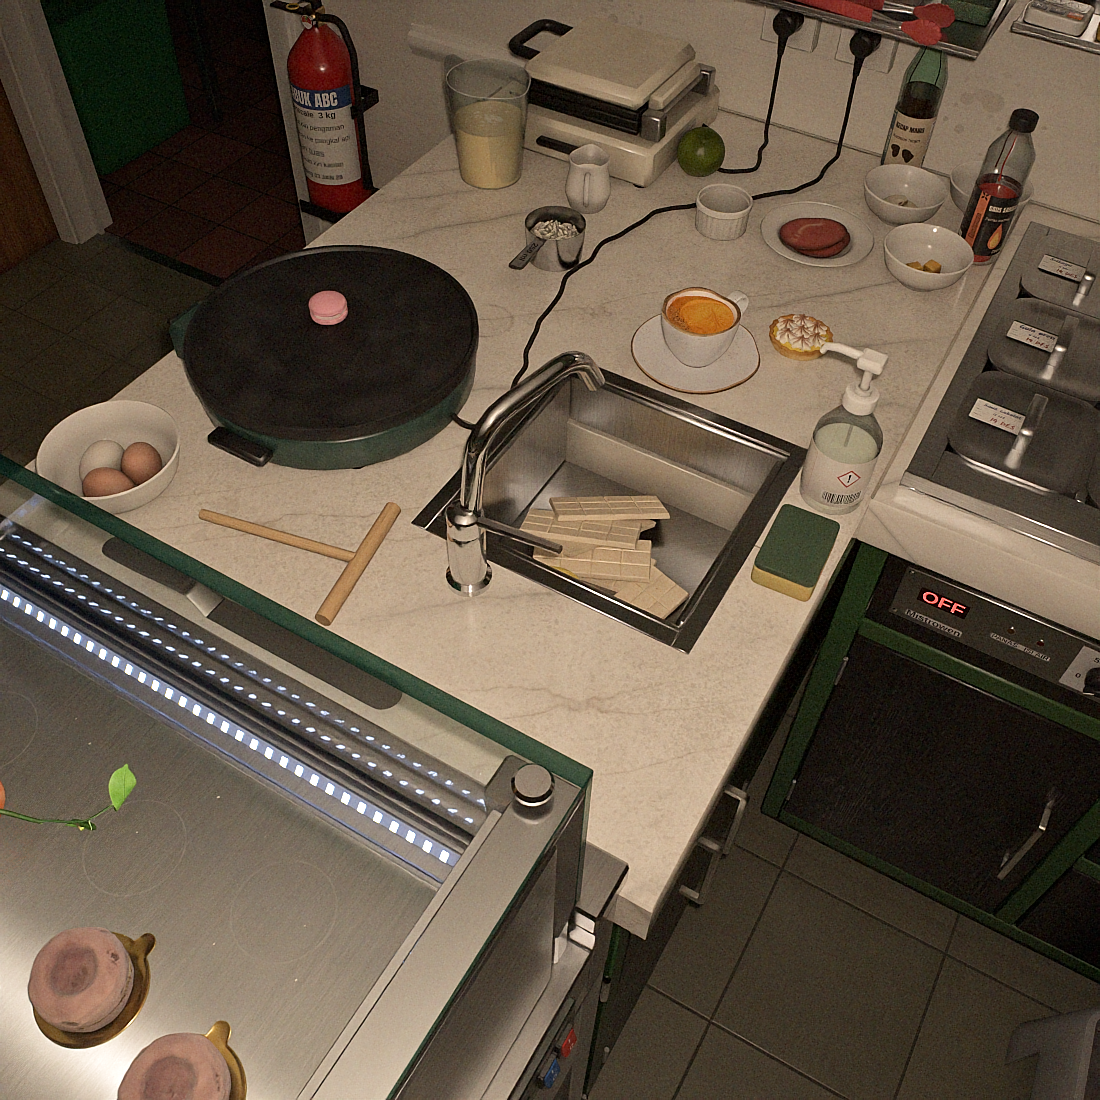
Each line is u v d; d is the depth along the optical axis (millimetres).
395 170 2190
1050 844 1456
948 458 1198
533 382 948
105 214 3044
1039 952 1748
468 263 1429
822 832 1750
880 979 1722
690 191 1557
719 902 1803
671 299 1266
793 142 1657
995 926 1671
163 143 3381
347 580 1053
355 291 1251
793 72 1617
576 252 1407
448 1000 578
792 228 1470
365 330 1204
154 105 3281
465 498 982
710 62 1676
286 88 2171
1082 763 1313
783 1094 1607
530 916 673
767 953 1748
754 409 1252
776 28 1528
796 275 1427
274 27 2075
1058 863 1476
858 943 1761
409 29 1931
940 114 1544
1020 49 1428
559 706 983
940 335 1350
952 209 1543
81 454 1148
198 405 1238
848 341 1338
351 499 1146
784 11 1513
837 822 1704
